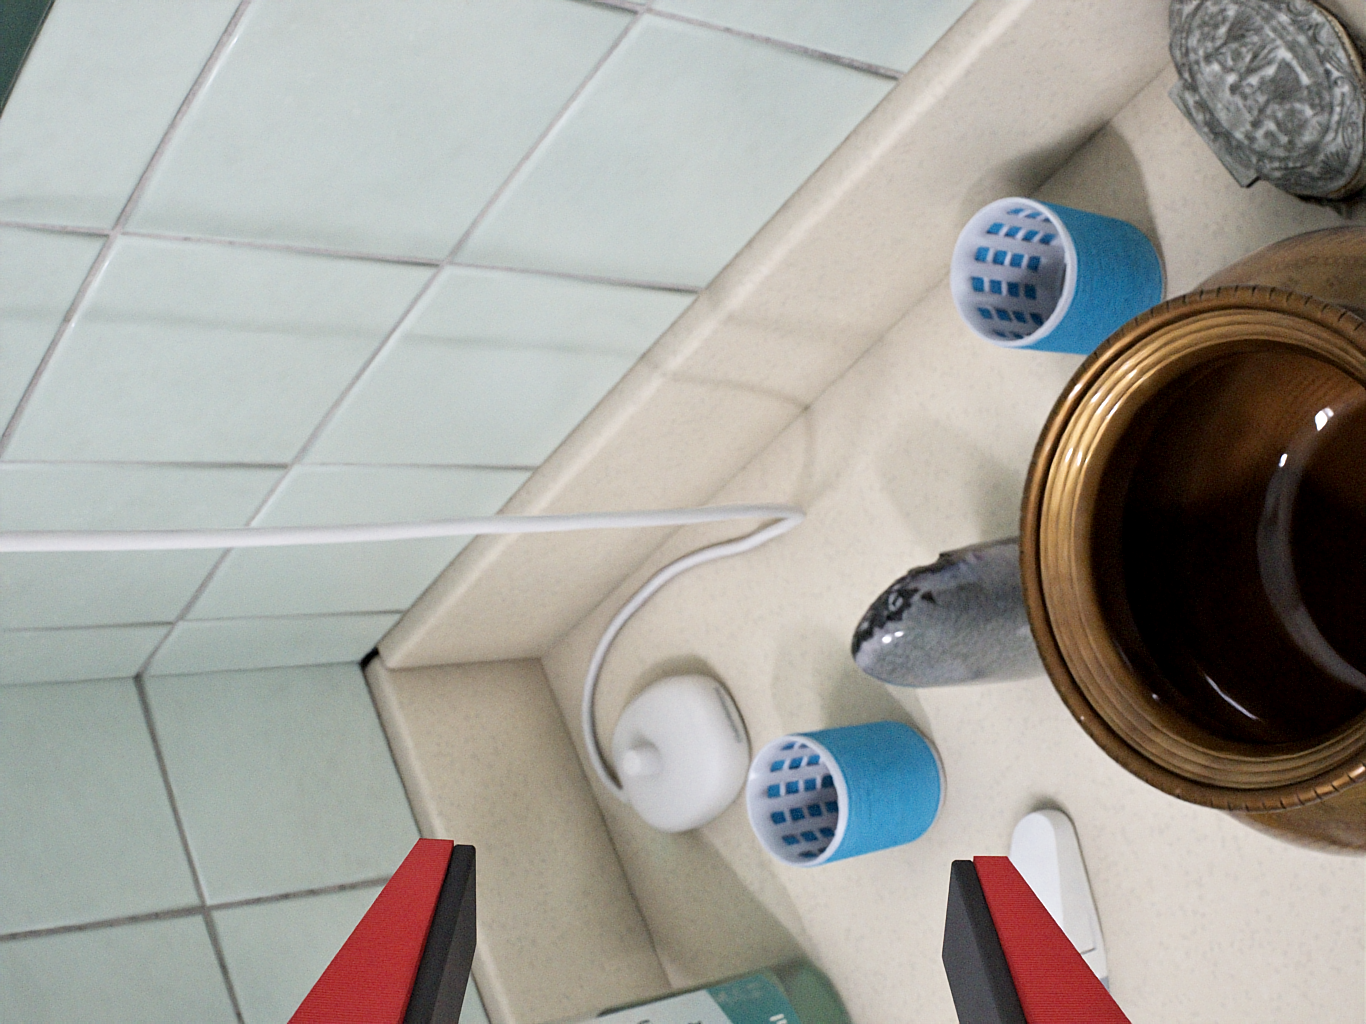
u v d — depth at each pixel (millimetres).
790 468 697
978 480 627
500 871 732
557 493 669
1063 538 434
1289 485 508
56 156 415
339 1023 119
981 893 144
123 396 518
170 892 646
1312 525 504
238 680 722
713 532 730
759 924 710
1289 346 389
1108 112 575
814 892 687
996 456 620
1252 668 504
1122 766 412
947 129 547
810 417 688
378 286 522
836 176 557
